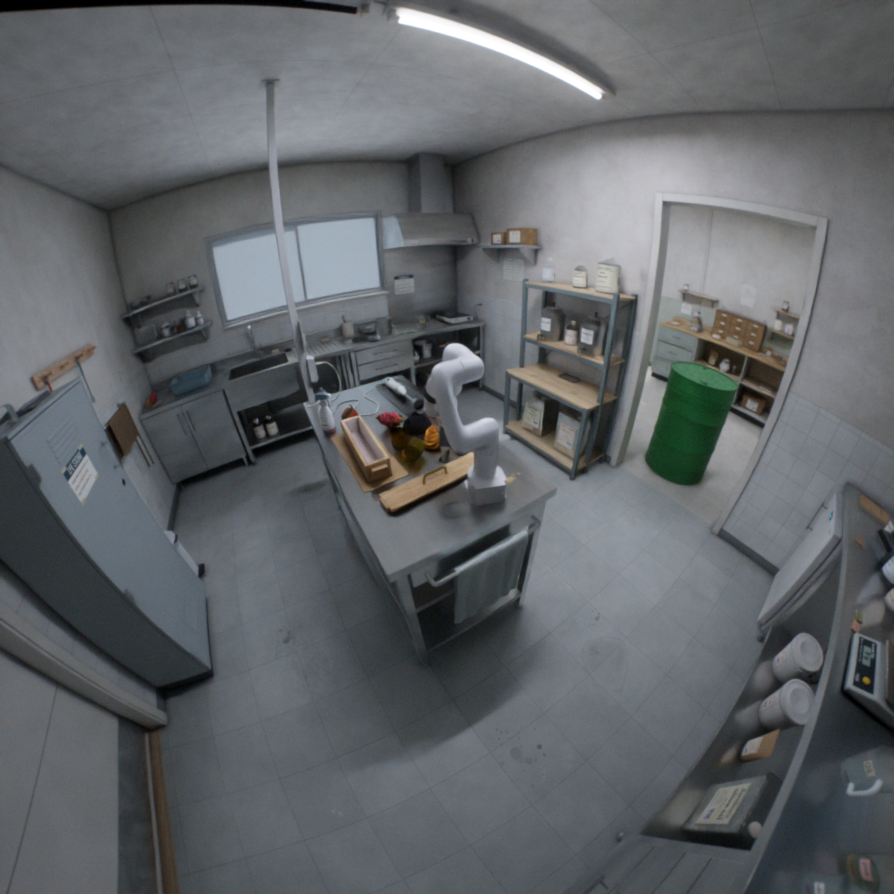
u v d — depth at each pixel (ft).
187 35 1.143
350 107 4.226
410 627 3.680
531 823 2.443
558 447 8.779
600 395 7.180
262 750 3.108
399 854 2.117
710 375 6.980
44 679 1.465
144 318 6.669
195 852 1.517
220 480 8.601
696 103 2.804
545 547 6.483
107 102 1.401
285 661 4.434
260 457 9.589
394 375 11.829
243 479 8.635
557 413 9.417
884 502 2.581
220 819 2.026
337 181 7.987
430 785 2.981
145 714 2.643
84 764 1.325
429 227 9.086
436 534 3.274
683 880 0.782
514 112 4.898
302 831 2.205
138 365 6.827
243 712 3.553
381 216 9.383
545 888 1.648
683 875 0.824
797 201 2.581
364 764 3.187
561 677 4.235
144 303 6.115
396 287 10.931
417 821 2.533
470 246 10.570
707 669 3.804
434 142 6.960
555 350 7.929
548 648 4.677
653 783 2.564
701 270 11.397
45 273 2.481
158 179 4.357
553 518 7.158
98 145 2.022
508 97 4.190
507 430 10.056
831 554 2.766
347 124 5.040
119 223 4.839
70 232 3.015
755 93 1.874
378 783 2.968
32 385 2.358
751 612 4.421
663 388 13.317
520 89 3.815
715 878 0.637
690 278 12.051
